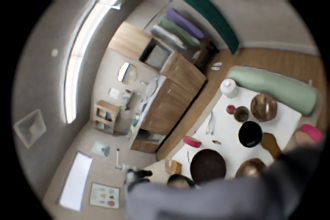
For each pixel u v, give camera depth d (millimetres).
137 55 1014
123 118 2036
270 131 178
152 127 1757
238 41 831
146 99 1969
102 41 830
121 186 951
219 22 629
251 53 743
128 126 2198
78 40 332
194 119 1572
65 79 451
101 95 1563
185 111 1889
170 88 1452
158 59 1277
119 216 393
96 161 1033
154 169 760
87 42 494
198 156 452
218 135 444
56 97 363
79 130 1162
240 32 642
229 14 462
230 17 504
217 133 455
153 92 1463
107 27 670
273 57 381
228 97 456
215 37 1205
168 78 1356
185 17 1034
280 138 121
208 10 509
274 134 154
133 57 1011
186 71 1353
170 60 1191
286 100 110
